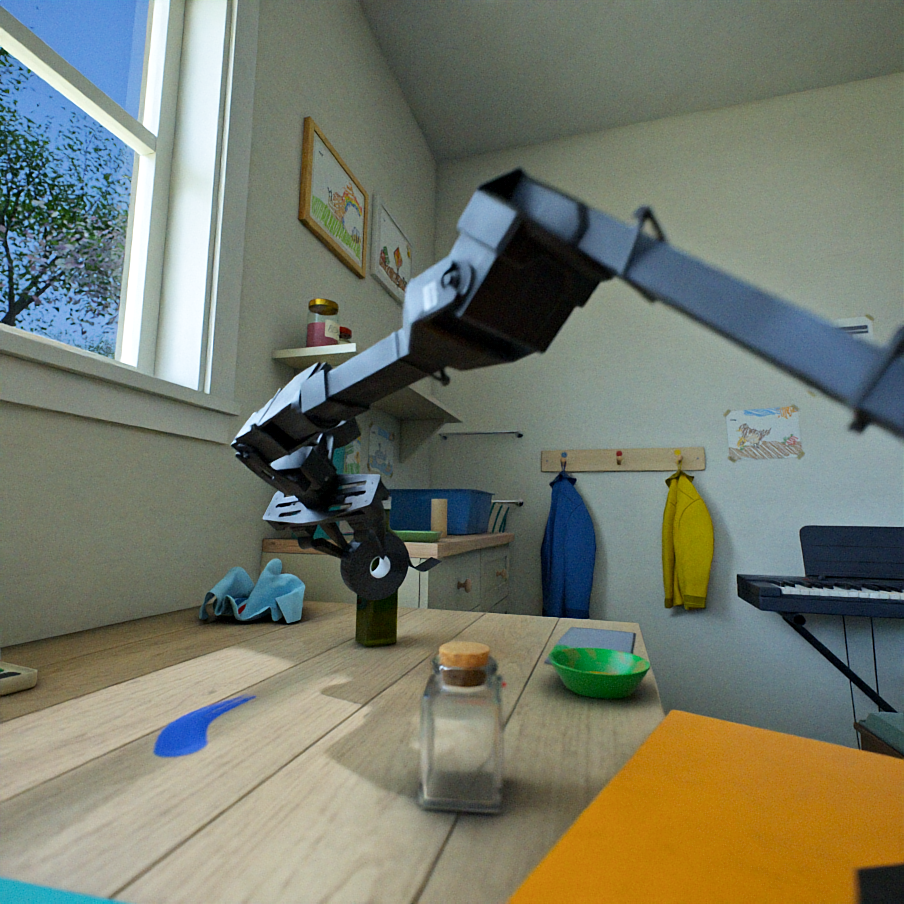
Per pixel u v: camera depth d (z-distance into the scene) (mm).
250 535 1138
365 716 453
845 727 1759
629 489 2049
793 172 2018
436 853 271
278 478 512
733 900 208
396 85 2013
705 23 1771
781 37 1819
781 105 2061
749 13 1734
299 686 530
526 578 2121
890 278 1881
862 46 1849
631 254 248
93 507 794
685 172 2136
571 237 271
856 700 1760
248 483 1136
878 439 1832
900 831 256
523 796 327
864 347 188
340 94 1577
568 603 1922
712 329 247
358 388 401
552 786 339
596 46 1862
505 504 2183
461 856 268
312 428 443
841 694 1773
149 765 360
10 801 314
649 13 1738
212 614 904
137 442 870
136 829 287
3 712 452
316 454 532
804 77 1981
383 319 1847
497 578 1732
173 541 937
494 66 1950
